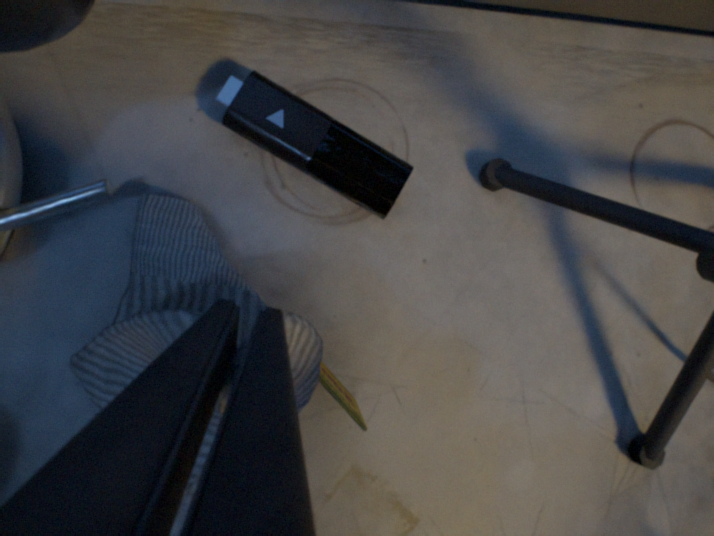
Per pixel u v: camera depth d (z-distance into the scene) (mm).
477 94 275
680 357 285
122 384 205
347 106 263
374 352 257
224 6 256
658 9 278
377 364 256
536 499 265
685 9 277
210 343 103
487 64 277
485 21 279
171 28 251
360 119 264
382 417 255
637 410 278
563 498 268
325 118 244
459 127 272
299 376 152
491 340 267
